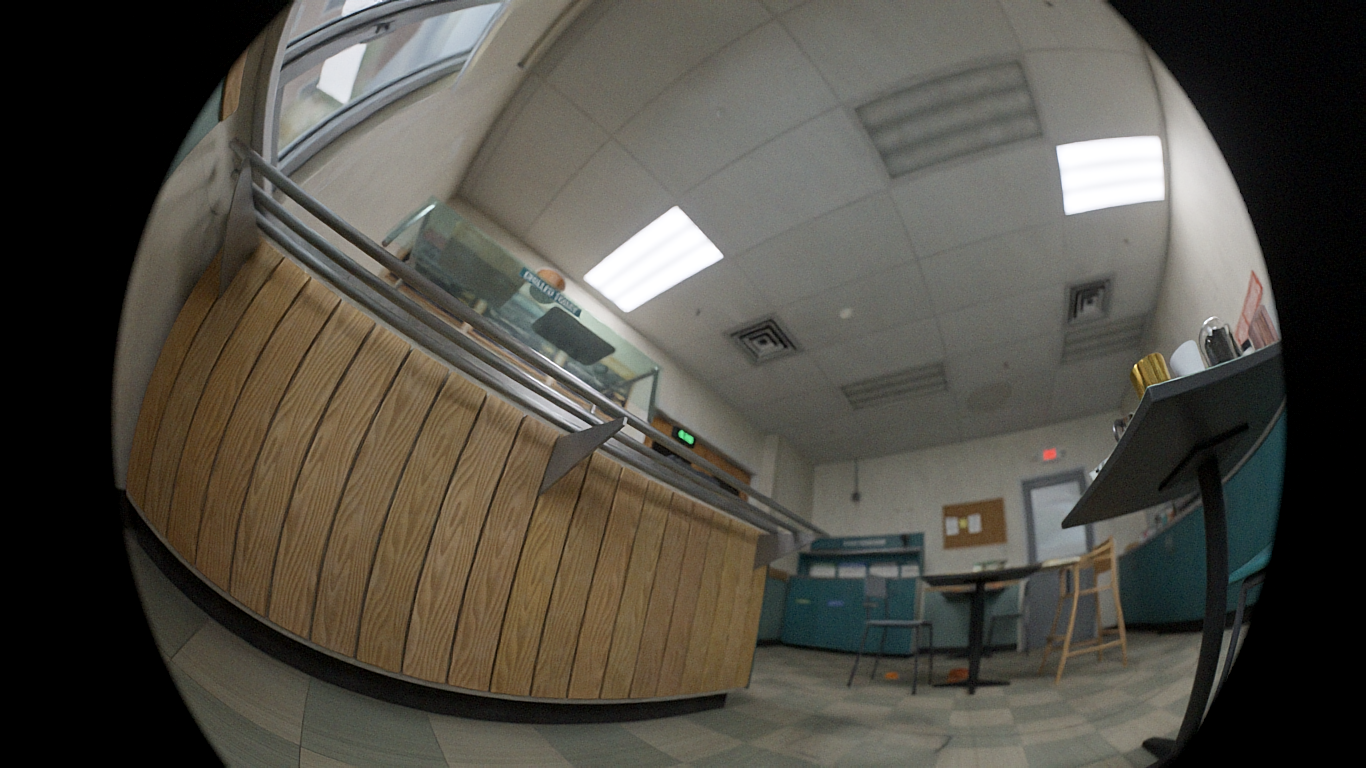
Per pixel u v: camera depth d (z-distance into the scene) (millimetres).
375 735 303
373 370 563
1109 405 2496
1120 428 382
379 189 954
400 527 562
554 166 1947
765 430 4777
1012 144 1109
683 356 3683
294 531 371
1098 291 1570
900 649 2971
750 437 4611
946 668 2145
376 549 517
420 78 615
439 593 590
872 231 2020
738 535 1406
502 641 664
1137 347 1691
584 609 864
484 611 655
